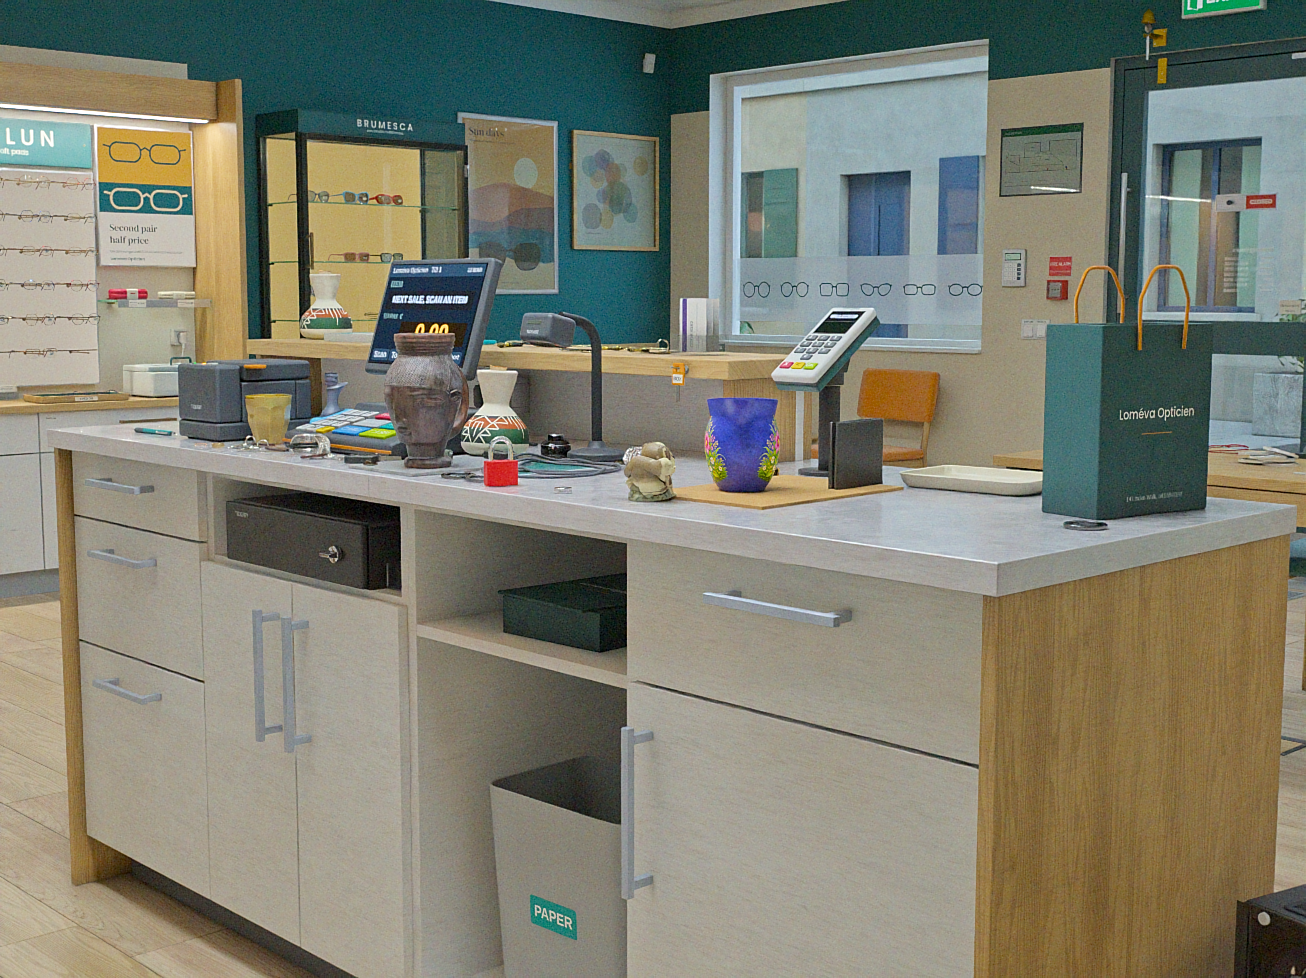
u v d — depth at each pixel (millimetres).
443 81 8097
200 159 7121
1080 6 7293
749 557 1896
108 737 3223
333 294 3531
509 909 2470
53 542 6515
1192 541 1919
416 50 7973
